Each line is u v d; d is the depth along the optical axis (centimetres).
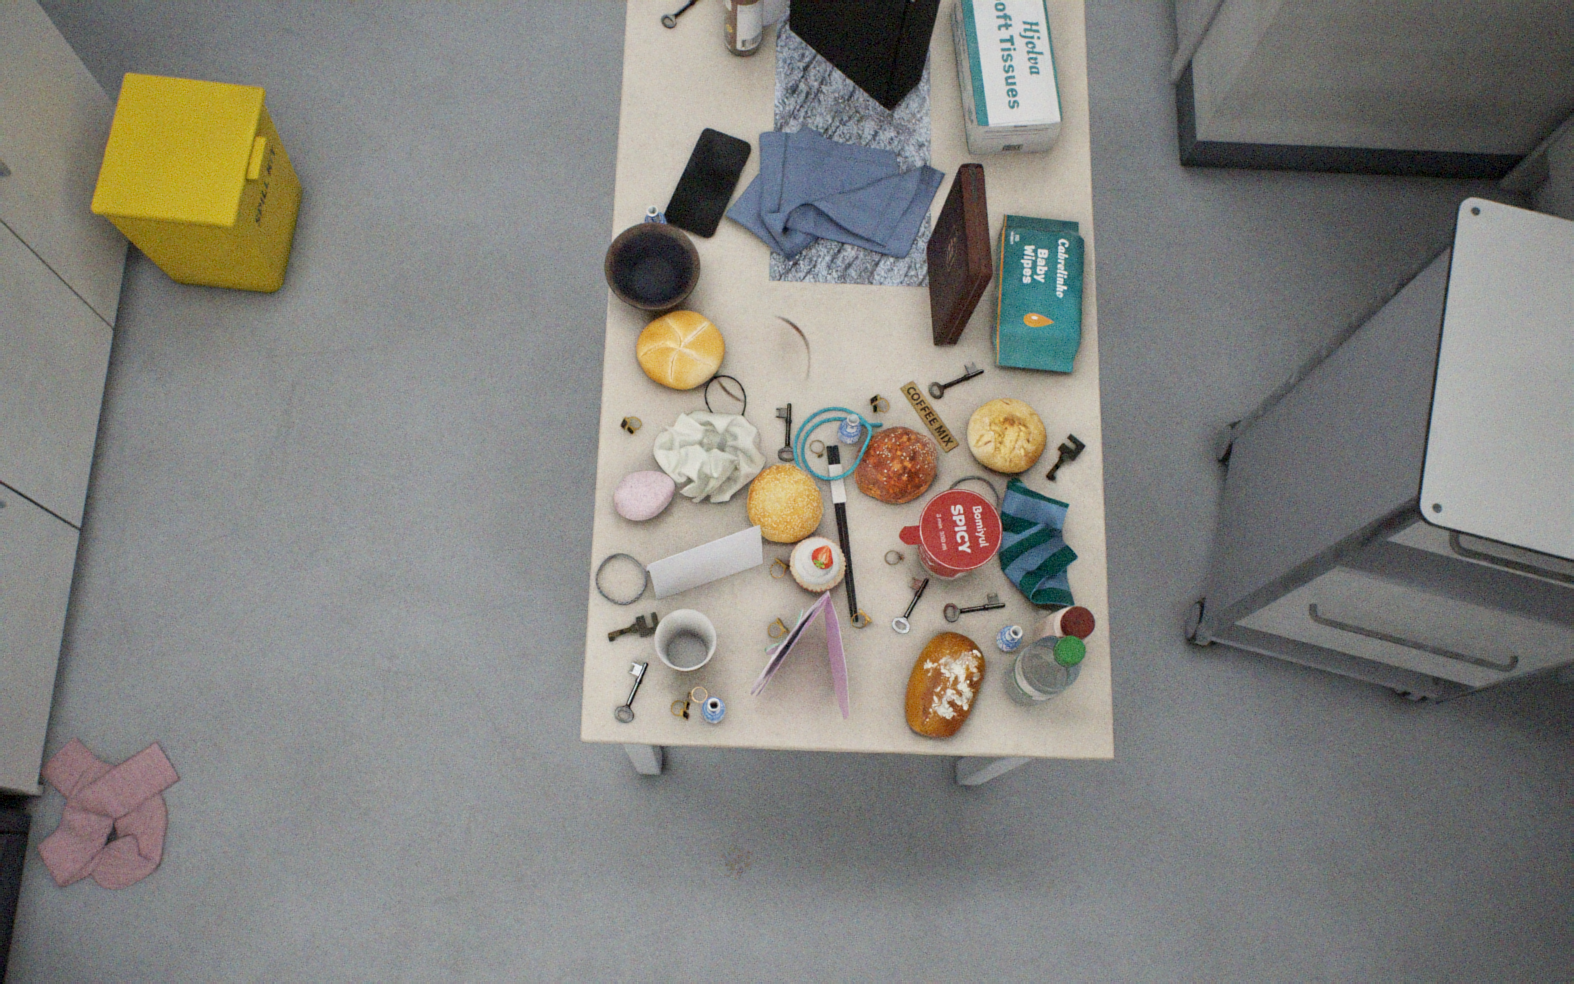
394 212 258.8
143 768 229.6
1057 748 163.4
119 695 233.1
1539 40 225.8
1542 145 253.6
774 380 174.9
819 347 176.3
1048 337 172.2
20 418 213.1
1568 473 158.2
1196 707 238.2
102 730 231.5
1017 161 184.3
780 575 168.1
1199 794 234.2
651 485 164.7
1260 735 237.3
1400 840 233.2
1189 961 226.9
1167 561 245.1
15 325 210.6
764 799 231.8
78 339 230.9
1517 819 234.7
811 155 182.2
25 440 214.8
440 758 232.0
